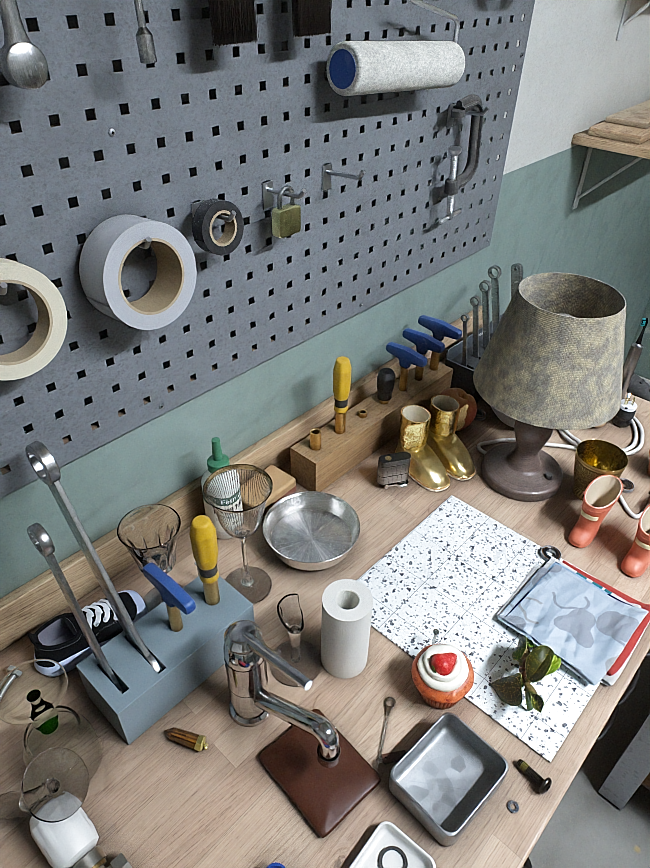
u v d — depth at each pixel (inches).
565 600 35.10
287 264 35.91
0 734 29.45
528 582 36.47
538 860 56.08
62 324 24.79
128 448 34.19
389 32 33.94
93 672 28.94
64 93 23.13
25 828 26.39
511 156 51.24
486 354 38.83
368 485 43.31
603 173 67.44
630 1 54.53
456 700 29.42
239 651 26.49
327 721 25.65
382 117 36.46
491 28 40.44
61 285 27.23
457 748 29.24
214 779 28.07
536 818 27.08
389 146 38.05
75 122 23.87
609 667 31.87
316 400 45.66
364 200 38.51
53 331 24.62
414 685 31.79
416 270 46.43
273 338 38.33
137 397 31.98
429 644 33.51
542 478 42.68
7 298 24.87
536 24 45.61
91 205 25.76
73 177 24.72
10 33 19.38
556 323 34.00
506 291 62.09
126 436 33.71
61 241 25.49
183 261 27.36
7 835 26.18
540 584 36.03
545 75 49.66
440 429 44.16
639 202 80.70
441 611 35.17
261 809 27.15
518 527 40.49
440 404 45.17
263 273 34.81
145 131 26.10
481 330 52.96
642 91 65.59
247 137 30.04
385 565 37.67
